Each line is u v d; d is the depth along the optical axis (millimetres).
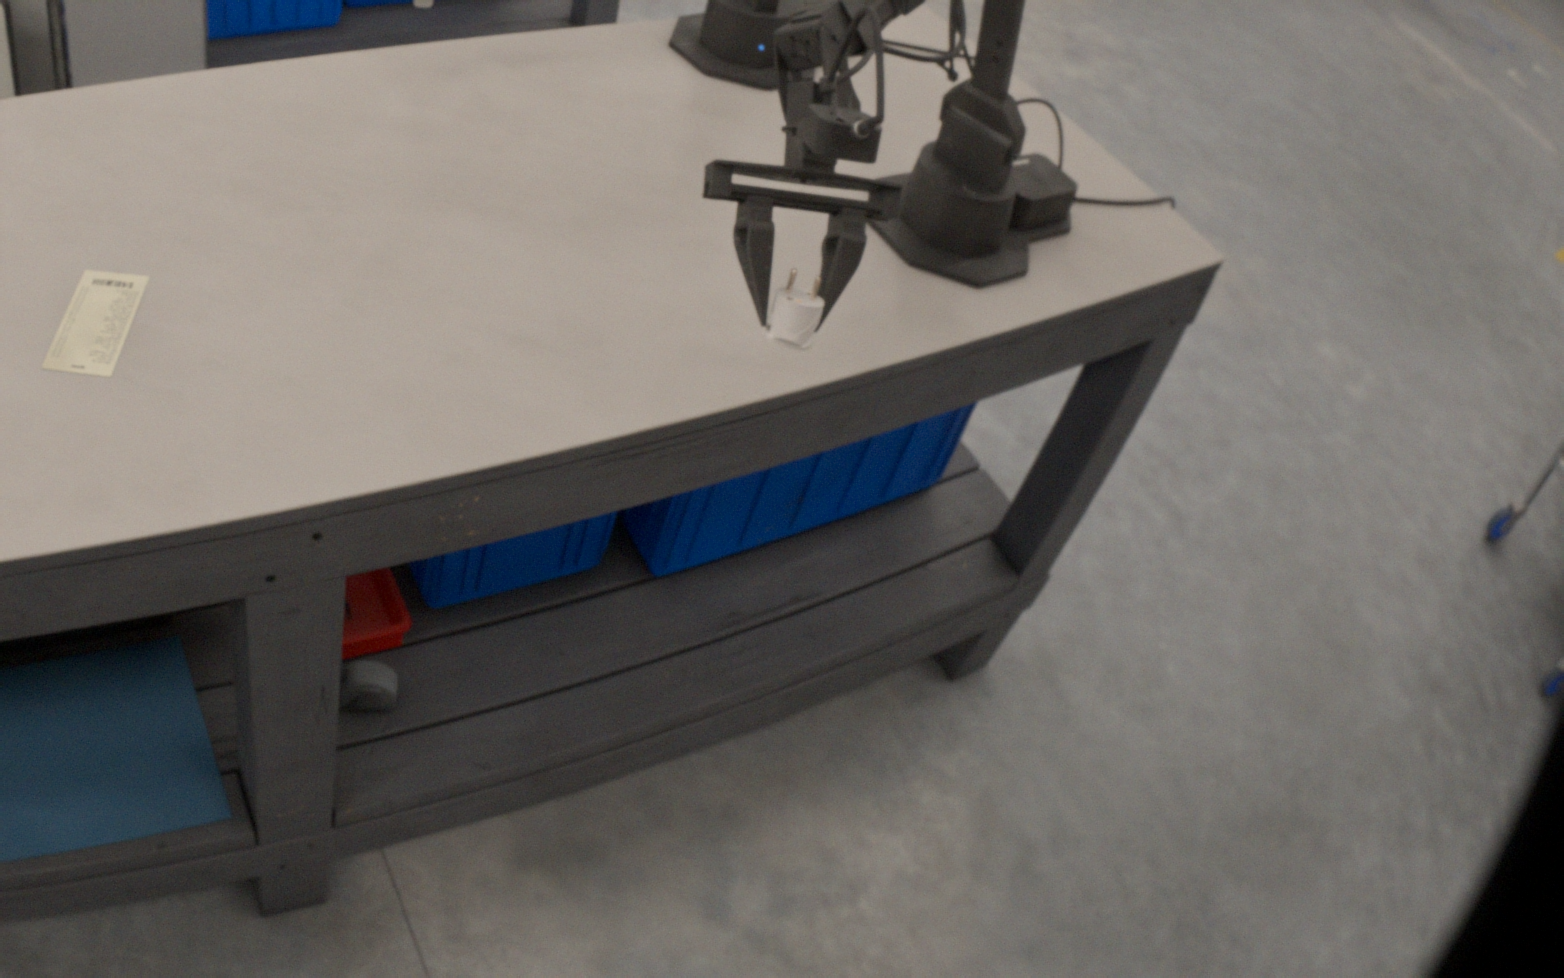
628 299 1144
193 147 1356
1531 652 1442
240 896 1495
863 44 839
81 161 1334
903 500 1676
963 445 1762
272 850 1324
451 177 1309
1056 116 1212
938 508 1658
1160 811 1439
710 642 1503
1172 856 1367
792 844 1515
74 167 1325
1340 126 3319
